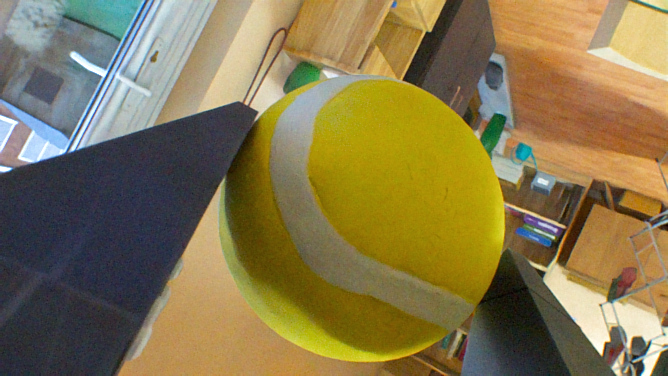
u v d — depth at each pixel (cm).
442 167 10.2
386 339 10.6
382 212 9.7
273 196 10.2
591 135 326.3
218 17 157.1
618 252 383.0
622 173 367.5
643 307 388.1
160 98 155.4
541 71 273.2
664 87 231.6
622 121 285.6
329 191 9.8
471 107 331.7
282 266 10.2
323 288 10.0
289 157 10.3
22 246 5.3
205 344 204.4
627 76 237.3
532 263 411.0
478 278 10.9
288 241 10.0
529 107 329.8
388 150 10.0
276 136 10.7
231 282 203.1
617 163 352.8
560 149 380.5
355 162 9.9
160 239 6.5
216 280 193.8
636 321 408.8
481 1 211.5
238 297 212.0
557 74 267.9
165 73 153.6
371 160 9.9
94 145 7.4
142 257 6.1
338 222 9.7
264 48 166.3
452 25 194.6
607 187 400.3
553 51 247.0
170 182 7.7
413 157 10.1
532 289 11.6
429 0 179.1
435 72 198.4
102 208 6.4
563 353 9.8
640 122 276.4
